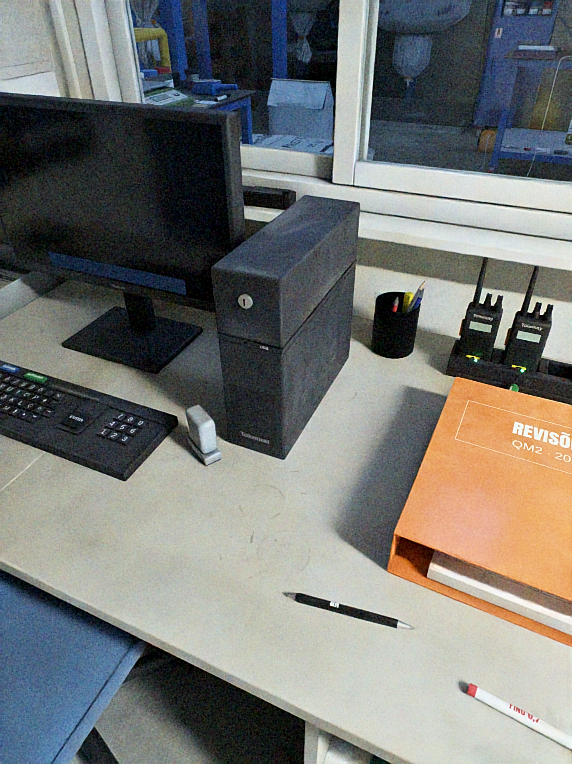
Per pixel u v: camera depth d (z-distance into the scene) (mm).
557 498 612
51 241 954
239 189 756
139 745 1118
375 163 935
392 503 703
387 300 980
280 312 616
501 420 721
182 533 668
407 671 532
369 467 755
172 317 1097
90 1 972
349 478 739
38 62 1047
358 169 947
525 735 486
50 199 896
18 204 936
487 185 873
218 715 1162
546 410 736
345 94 885
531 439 690
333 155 952
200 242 816
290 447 774
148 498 713
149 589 606
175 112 713
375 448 786
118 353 971
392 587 606
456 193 900
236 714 1164
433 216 931
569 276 897
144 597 599
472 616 578
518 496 615
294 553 643
